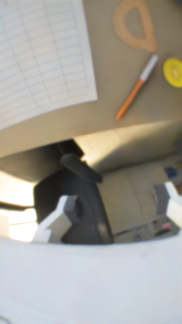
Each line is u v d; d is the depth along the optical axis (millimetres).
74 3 81
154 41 139
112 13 101
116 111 250
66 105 213
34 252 57
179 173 2281
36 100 191
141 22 112
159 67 181
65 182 795
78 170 516
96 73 179
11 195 1957
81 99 209
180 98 246
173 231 1855
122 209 1605
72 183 775
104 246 55
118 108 245
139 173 1877
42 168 824
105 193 1745
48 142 276
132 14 102
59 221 89
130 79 197
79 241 651
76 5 85
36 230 79
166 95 235
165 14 94
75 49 140
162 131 1510
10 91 164
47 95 190
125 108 236
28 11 75
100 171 1958
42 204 825
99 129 281
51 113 221
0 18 67
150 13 97
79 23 109
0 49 107
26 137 248
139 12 97
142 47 148
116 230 1462
